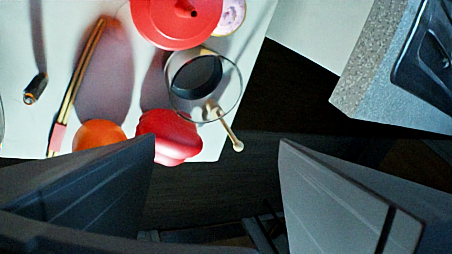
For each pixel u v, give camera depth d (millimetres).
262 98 1372
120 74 281
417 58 216
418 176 1853
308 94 1498
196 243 1788
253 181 1842
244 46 323
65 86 259
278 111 1485
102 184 56
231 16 236
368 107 231
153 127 283
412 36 187
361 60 217
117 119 316
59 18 211
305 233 69
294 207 81
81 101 279
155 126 284
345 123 1879
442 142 1653
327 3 253
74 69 252
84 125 266
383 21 190
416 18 177
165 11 111
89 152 60
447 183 1571
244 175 1749
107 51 258
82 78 263
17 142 268
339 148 2086
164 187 1509
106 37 247
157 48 280
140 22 118
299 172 79
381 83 216
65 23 218
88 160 53
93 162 53
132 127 333
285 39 324
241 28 305
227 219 2060
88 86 272
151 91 312
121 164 68
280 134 1626
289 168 89
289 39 316
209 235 1894
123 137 285
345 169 57
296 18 303
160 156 301
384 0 186
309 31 282
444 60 263
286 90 1405
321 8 262
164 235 1758
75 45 237
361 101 219
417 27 182
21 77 226
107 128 269
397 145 2089
